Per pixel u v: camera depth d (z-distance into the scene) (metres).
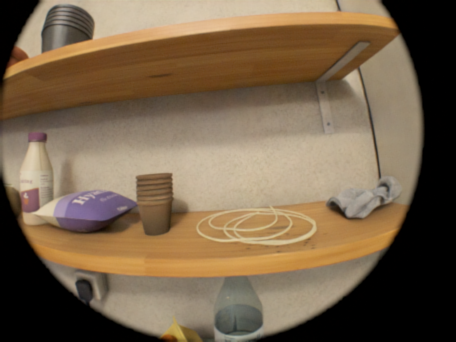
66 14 0.317
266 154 0.420
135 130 0.455
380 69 0.352
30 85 0.319
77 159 0.456
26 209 0.298
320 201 0.387
